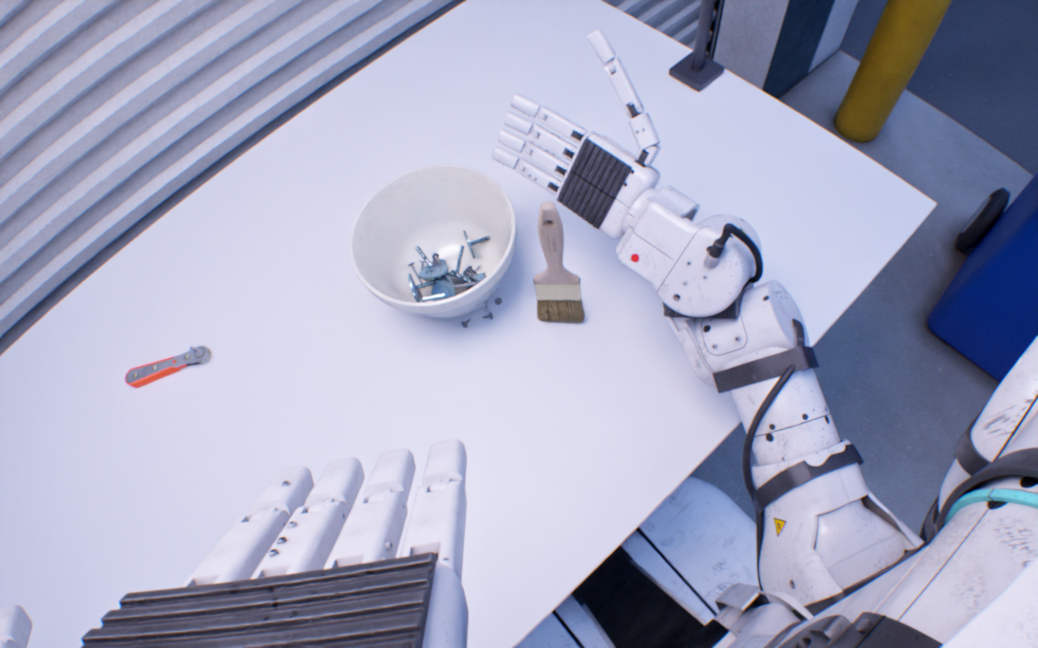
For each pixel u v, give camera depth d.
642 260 0.502
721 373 0.512
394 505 0.166
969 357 1.300
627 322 0.657
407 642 0.087
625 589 0.793
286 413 0.664
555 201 0.741
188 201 0.831
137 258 0.798
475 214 0.682
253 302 0.736
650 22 1.407
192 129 0.823
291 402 0.669
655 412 0.609
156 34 0.686
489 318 0.682
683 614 0.641
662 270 0.494
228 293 0.748
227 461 0.648
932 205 0.669
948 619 0.158
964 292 1.170
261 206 0.804
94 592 0.600
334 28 0.863
